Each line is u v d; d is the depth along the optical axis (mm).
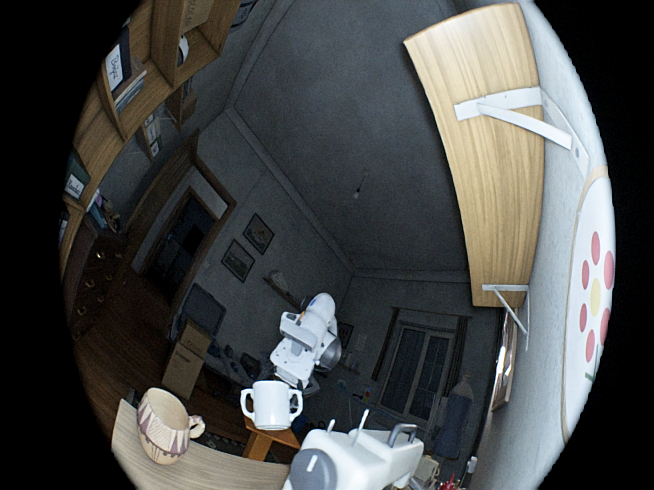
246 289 3028
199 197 3819
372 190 2789
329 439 221
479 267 448
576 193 93
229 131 2776
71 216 269
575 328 82
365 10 1153
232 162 2853
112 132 437
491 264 415
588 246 67
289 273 3645
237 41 1337
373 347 3469
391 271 4076
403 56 1341
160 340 1783
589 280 64
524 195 251
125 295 1640
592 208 56
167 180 1690
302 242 3875
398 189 2536
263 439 823
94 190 394
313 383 412
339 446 209
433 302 3167
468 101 217
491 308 2372
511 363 443
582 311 71
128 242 919
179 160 1717
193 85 1271
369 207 3078
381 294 4036
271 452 1541
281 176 3488
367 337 3676
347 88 1840
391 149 2157
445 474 1526
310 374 429
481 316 2436
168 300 3457
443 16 906
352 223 3598
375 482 170
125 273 1523
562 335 122
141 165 1220
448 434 1202
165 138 1430
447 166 1912
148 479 96
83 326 417
